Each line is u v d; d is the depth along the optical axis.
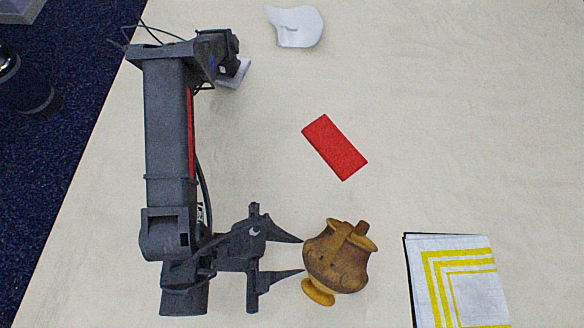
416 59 0.849
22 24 2.121
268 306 0.598
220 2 0.961
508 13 0.918
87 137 1.731
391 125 0.762
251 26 0.915
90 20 2.123
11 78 1.540
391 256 0.633
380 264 0.627
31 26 2.111
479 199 0.680
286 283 0.615
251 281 0.492
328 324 0.583
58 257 0.645
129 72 0.850
